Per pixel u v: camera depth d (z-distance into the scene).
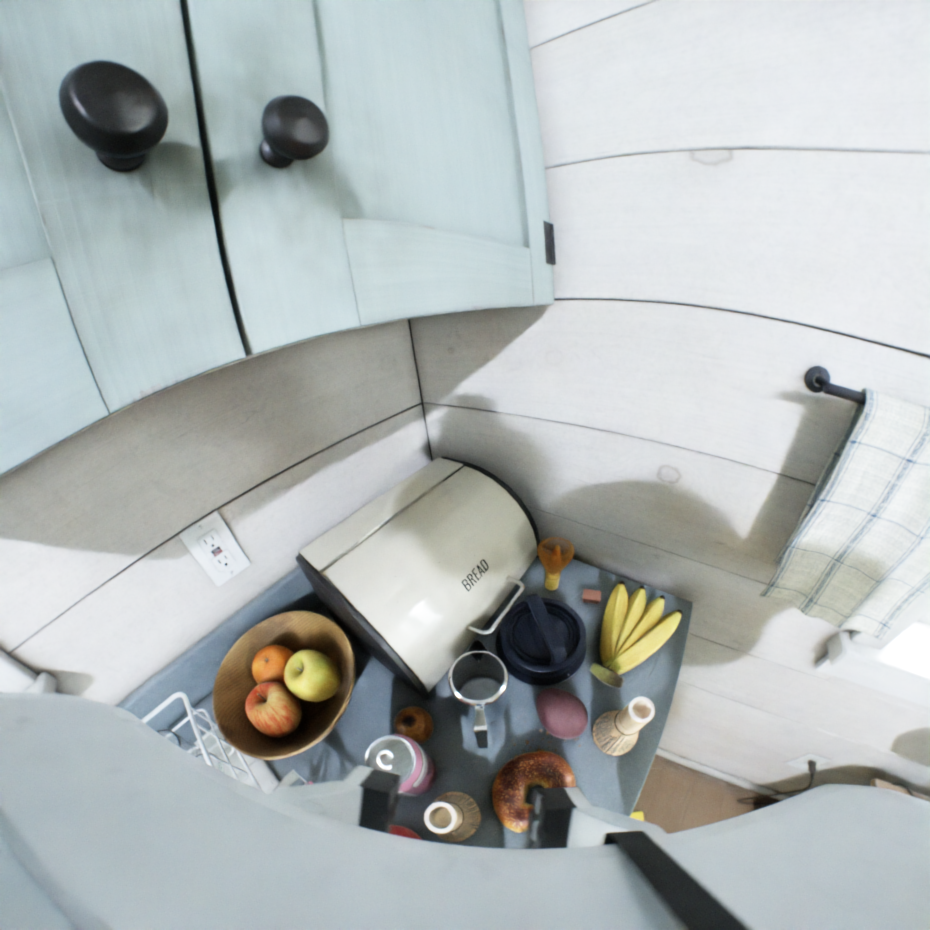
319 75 0.075
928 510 0.123
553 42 0.155
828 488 0.208
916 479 0.131
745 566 0.378
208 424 0.340
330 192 0.119
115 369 0.076
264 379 0.388
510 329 0.455
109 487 0.245
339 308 0.153
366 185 0.138
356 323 0.165
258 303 0.117
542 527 0.636
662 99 0.152
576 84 0.184
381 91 0.107
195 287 0.091
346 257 0.144
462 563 0.456
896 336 0.129
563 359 0.430
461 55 0.126
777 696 0.405
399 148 0.140
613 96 0.176
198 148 0.062
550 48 0.162
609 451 0.458
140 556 0.290
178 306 0.089
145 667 0.299
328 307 0.148
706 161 0.172
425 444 0.718
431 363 0.594
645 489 0.447
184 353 0.098
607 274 0.324
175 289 0.085
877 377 0.160
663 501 0.435
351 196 0.134
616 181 0.245
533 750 0.313
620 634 0.398
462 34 0.114
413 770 0.229
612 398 0.413
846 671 0.269
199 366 0.106
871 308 0.138
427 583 0.416
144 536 0.293
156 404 0.275
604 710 0.340
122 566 0.269
